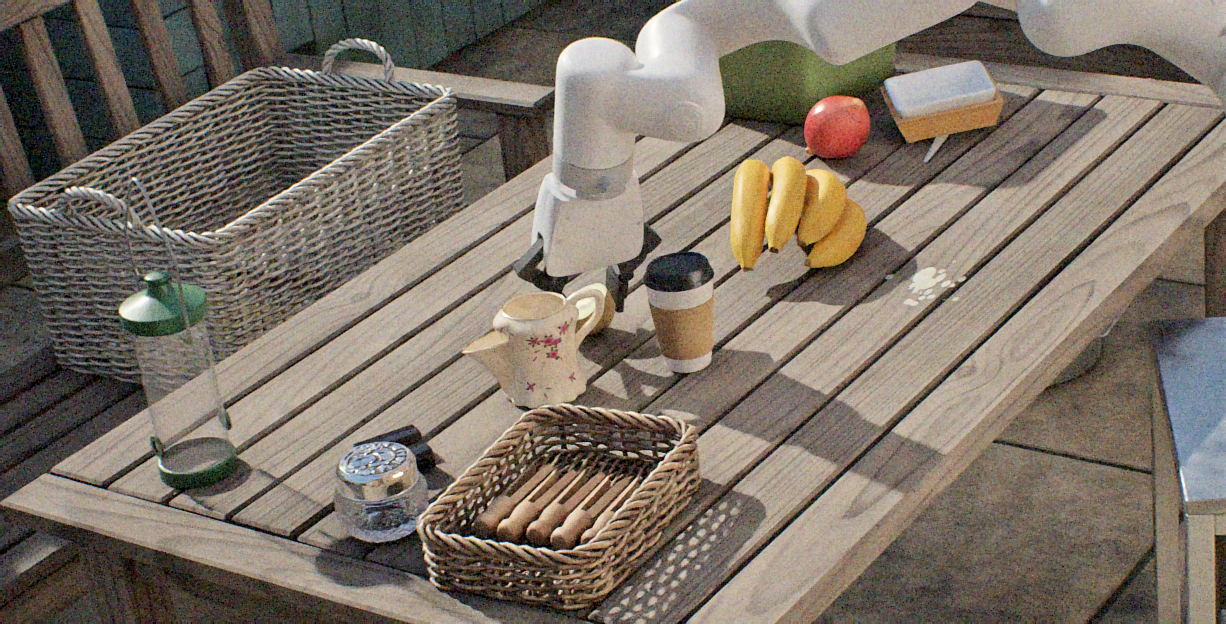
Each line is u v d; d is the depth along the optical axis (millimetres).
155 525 2141
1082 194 2567
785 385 2248
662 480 2018
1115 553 3271
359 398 2320
